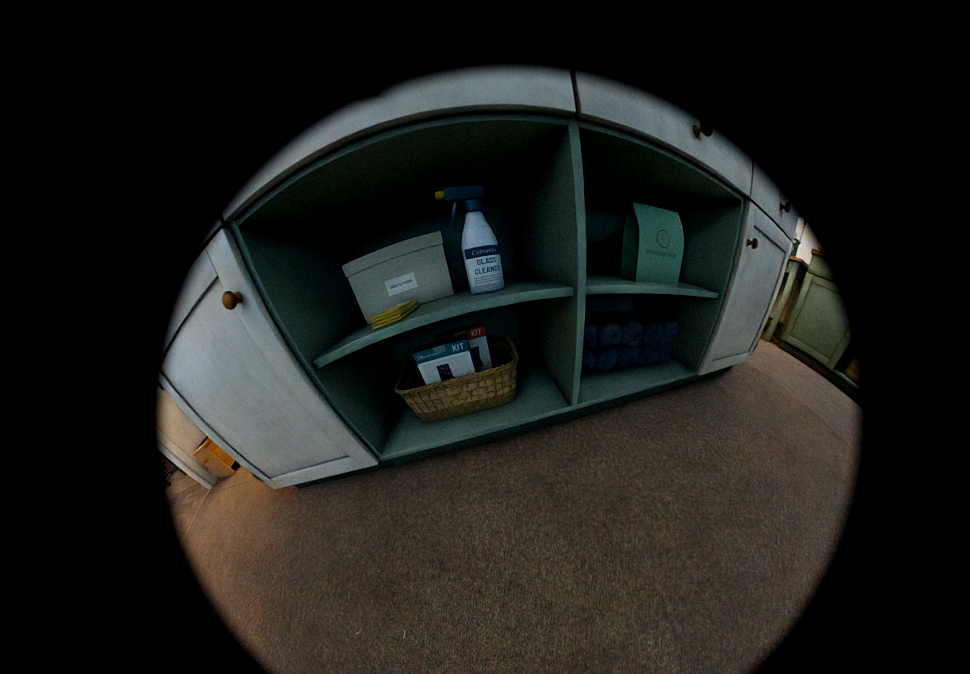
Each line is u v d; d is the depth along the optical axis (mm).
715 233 267
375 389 499
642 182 247
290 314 209
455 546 369
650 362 610
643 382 531
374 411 472
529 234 387
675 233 283
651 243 307
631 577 271
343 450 396
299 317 232
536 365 673
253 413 249
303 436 334
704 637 143
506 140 144
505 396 515
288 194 87
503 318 652
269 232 123
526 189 295
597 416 589
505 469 500
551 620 245
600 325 498
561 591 281
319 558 332
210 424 200
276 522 400
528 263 466
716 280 340
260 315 157
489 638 231
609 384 543
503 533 381
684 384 639
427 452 544
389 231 372
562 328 415
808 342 538
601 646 195
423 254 340
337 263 334
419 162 160
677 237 288
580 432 553
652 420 540
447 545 371
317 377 279
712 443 431
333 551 352
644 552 298
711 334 436
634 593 248
